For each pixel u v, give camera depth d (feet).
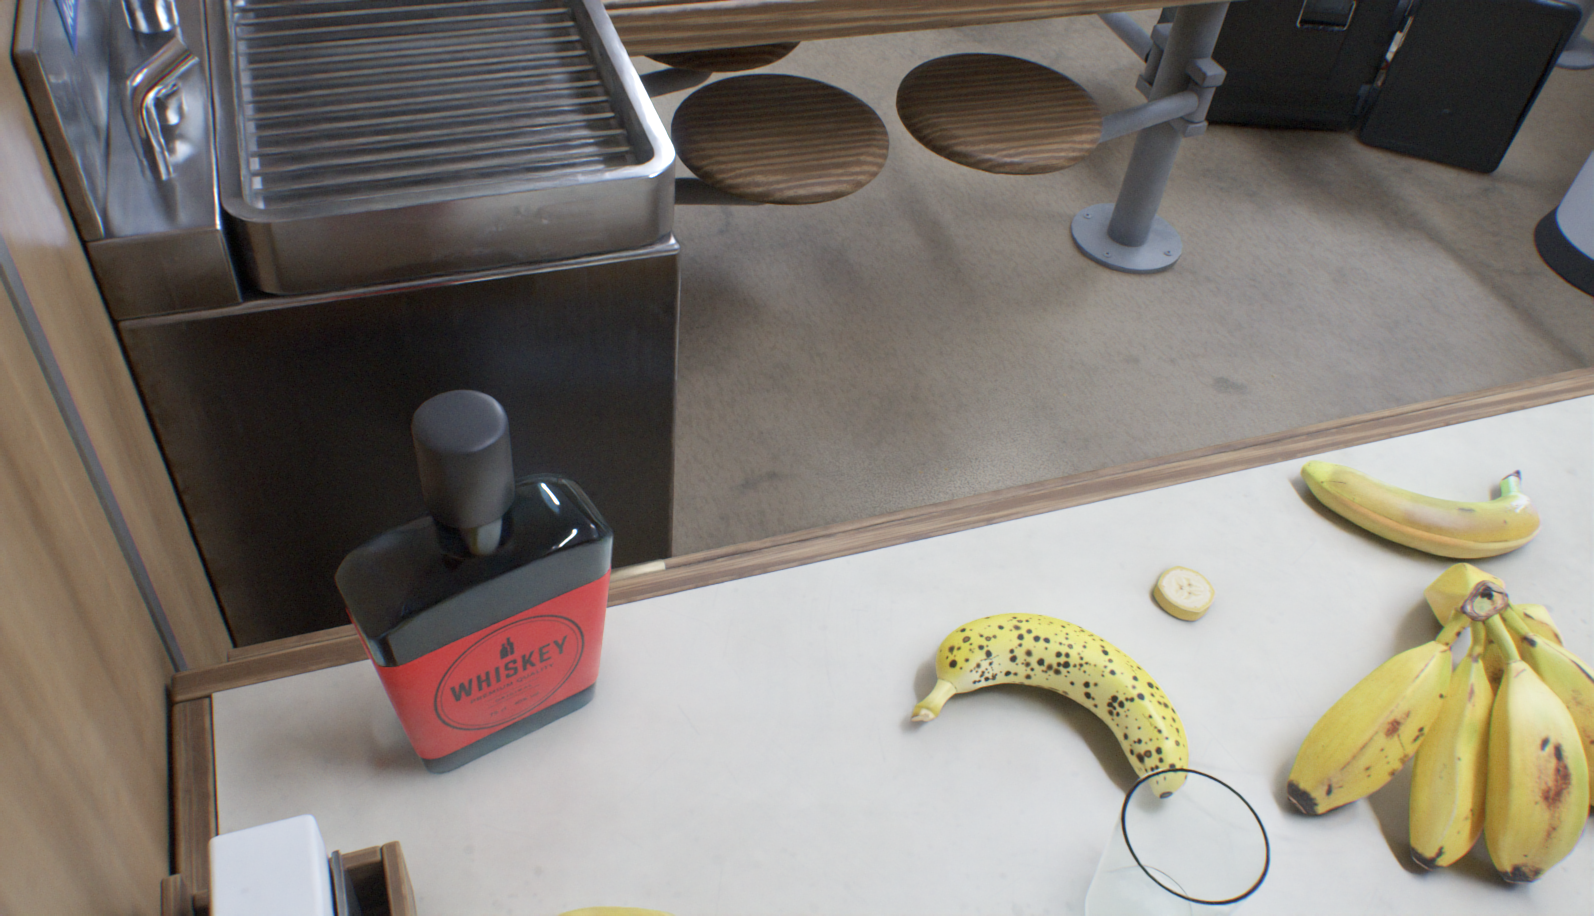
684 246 7.553
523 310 2.887
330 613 3.384
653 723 2.451
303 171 2.819
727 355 6.914
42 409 1.951
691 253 7.512
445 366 2.927
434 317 2.820
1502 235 8.369
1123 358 7.175
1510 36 8.191
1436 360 7.398
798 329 7.114
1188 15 6.829
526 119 3.096
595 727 2.435
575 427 3.199
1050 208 8.149
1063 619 2.710
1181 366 7.169
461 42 3.323
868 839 2.321
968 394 6.858
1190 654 2.674
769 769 2.403
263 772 2.313
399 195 2.621
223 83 2.856
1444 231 8.344
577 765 2.376
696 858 2.268
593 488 3.378
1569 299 7.931
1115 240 7.874
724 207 7.860
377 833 2.250
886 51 9.387
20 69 2.176
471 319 2.857
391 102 3.019
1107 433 6.737
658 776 2.374
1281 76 8.725
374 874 2.053
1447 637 2.377
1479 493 3.085
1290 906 2.299
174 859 2.251
